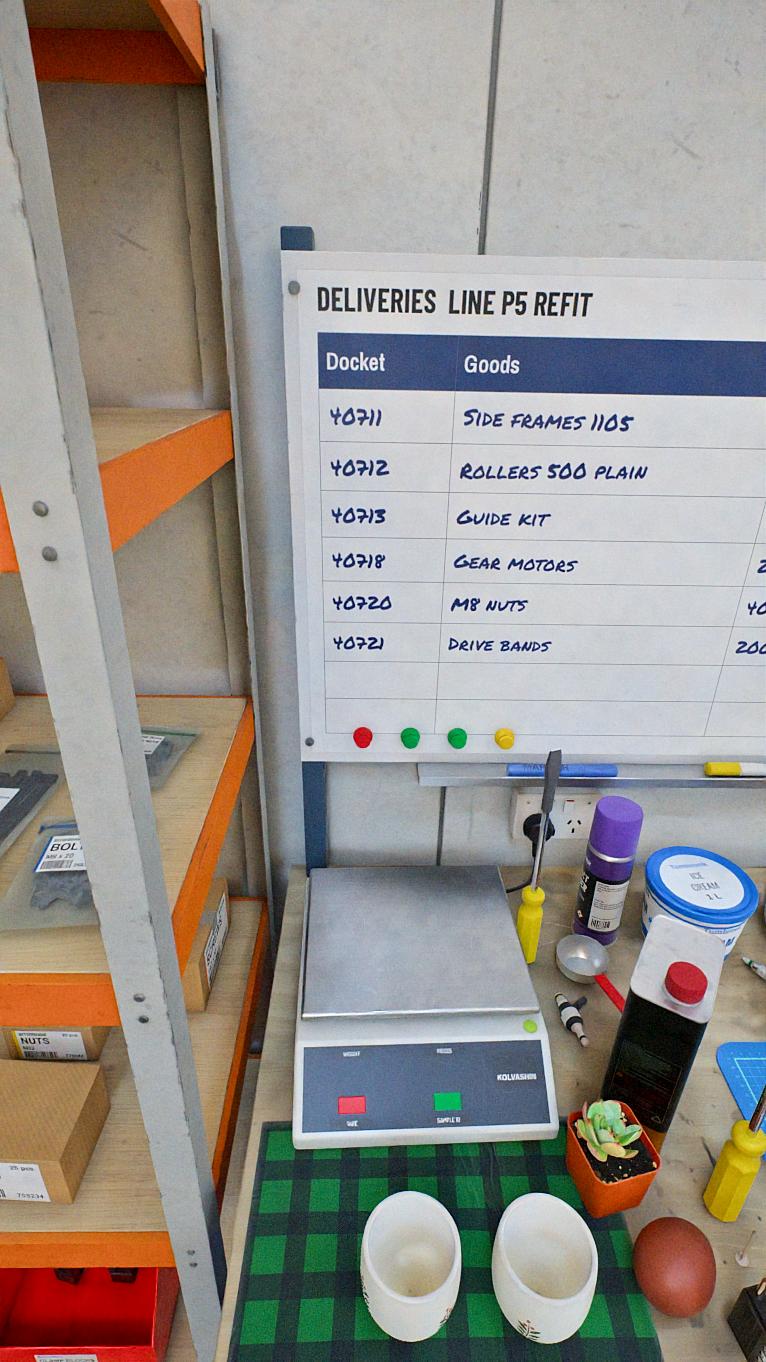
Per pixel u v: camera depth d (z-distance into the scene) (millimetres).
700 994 568
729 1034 766
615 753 886
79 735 386
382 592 784
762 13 607
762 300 658
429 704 850
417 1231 562
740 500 743
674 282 651
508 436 711
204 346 698
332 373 682
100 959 496
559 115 637
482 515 747
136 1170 684
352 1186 619
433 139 644
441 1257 550
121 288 694
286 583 835
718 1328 534
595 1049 746
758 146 650
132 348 719
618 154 651
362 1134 630
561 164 654
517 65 621
